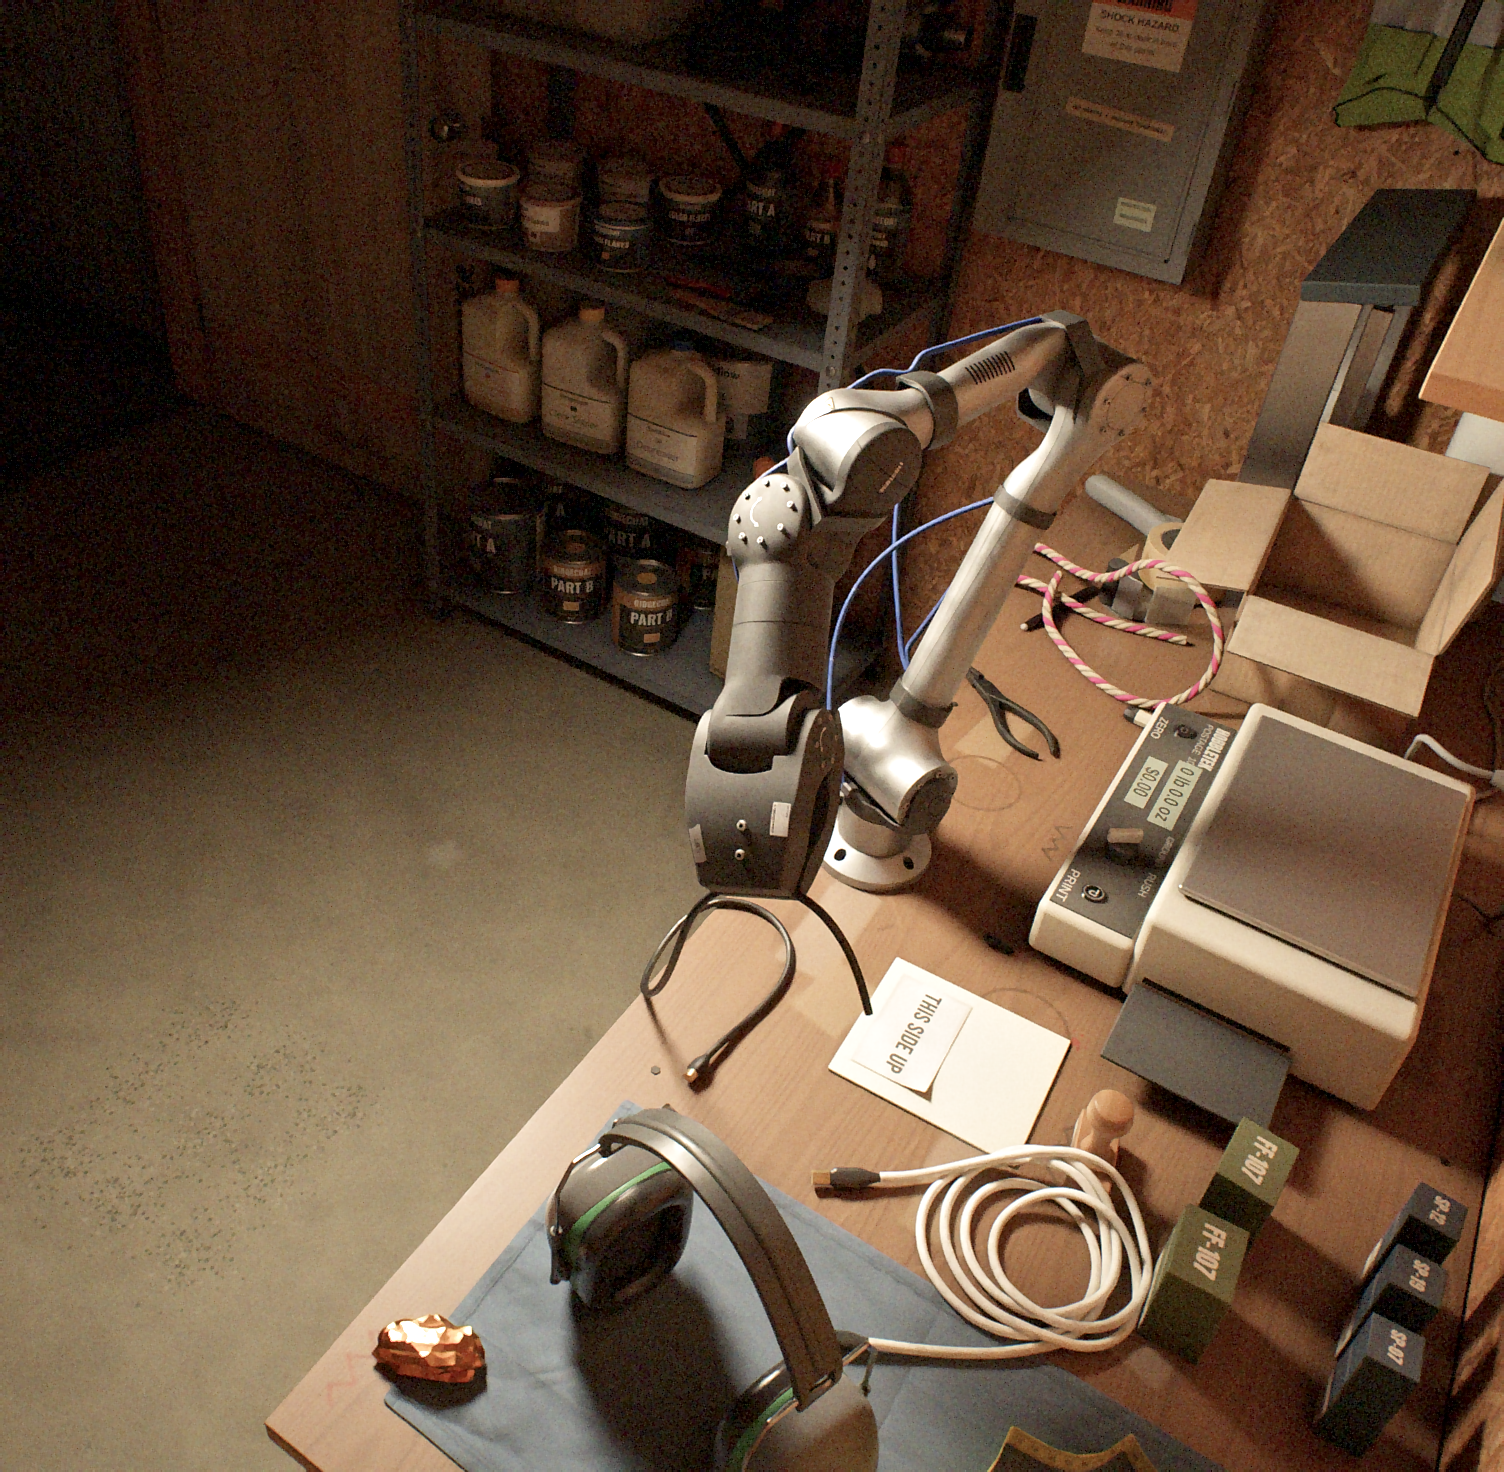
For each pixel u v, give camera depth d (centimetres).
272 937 222.9
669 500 248.9
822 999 107.9
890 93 190.8
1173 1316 85.3
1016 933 115.3
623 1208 80.1
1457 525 150.1
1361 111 192.1
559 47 213.8
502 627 297.8
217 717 266.0
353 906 229.7
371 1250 181.4
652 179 253.7
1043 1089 102.3
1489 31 177.4
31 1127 191.9
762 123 250.0
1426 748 140.8
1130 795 121.0
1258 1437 83.2
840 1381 73.5
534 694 279.8
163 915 224.8
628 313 264.4
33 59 353.9
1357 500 154.1
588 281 232.3
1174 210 206.6
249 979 215.7
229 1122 195.0
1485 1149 101.5
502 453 263.2
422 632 293.9
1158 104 200.9
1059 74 206.5
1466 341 83.7
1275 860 109.0
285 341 335.5
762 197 239.2
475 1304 85.8
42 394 367.1
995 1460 78.8
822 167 233.7
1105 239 214.3
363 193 297.3
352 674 280.3
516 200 248.8
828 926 84.5
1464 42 180.6
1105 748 136.5
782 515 90.1
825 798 88.0
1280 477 174.0
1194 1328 84.8
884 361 259.3
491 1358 83.2
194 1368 167.4
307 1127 195.4
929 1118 99.4
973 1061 103.8
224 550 313.4
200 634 287.1
